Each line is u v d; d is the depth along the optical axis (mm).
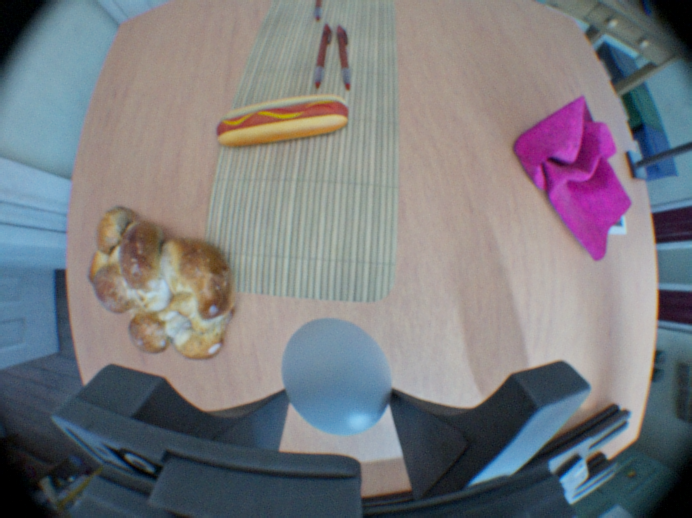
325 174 236
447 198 244
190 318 182
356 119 240
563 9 371
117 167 231
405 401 101
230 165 233
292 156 236
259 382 229
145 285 165
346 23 247
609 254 253
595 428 214
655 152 624
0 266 365
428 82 250
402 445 99
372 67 244
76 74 233
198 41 243
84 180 228
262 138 214
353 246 234
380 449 230
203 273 178
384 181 238
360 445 230
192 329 196
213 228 230
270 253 231
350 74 243
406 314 238
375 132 240
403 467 230
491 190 247
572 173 205
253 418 74
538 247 247
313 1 248
